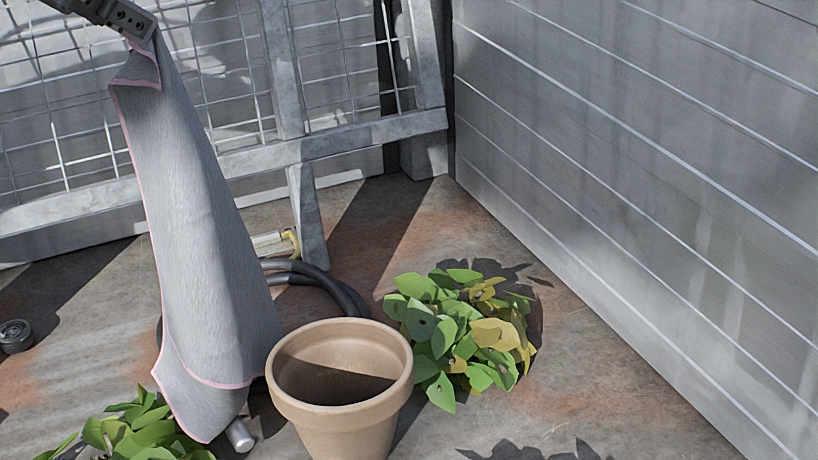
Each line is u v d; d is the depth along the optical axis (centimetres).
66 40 90.2
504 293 91.7
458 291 84.4
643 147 72.8
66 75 91.8
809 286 58.5
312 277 92.5
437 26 103.2
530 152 91.9
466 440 74.0
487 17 92.8
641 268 77.8
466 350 77.1
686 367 74.7
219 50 97.7
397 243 100.8
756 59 57.8
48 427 76.9
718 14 60.1
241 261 68.4
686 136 67.3
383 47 105.8
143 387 74.2
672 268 73.6
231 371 66.0
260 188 108.0
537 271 94.8
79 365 84.3
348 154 110.8
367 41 104.8
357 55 105.2
